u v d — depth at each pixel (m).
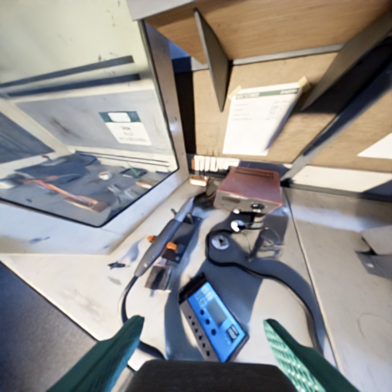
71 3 0.201
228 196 0.294
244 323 0.175
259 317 0.180
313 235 0.292
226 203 0.330
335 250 0.261
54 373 0.547
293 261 0.244
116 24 0.205
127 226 0.283
